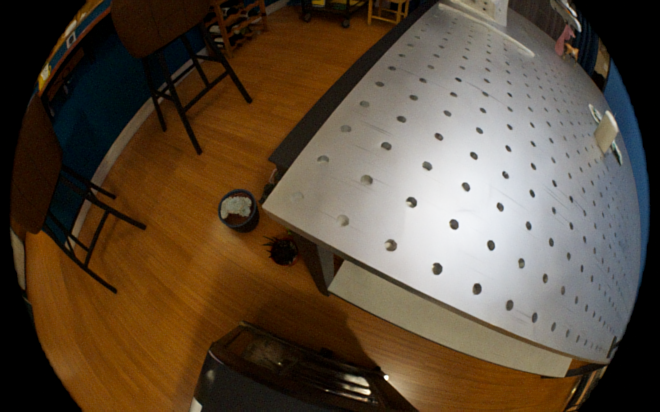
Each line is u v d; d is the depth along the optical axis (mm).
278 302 904
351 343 838
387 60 361
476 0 465
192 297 905
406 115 309
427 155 283
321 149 288
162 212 1061
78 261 634
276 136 1208
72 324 739
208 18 1343
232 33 1420
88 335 744
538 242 234
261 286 929
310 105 1289
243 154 1172
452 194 262
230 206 894
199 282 931
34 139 203
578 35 542
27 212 231
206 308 889
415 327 645
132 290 900
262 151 1174
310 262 454
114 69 870
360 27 1687
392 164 278
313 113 315
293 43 1582
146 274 936
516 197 259
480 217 251
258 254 979
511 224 246
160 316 861
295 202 276
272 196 265
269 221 1034
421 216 253
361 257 238
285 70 1433
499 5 424
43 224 397
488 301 213
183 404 689
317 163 280
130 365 731
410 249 240
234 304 899
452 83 342
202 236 1011
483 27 482
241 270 954
